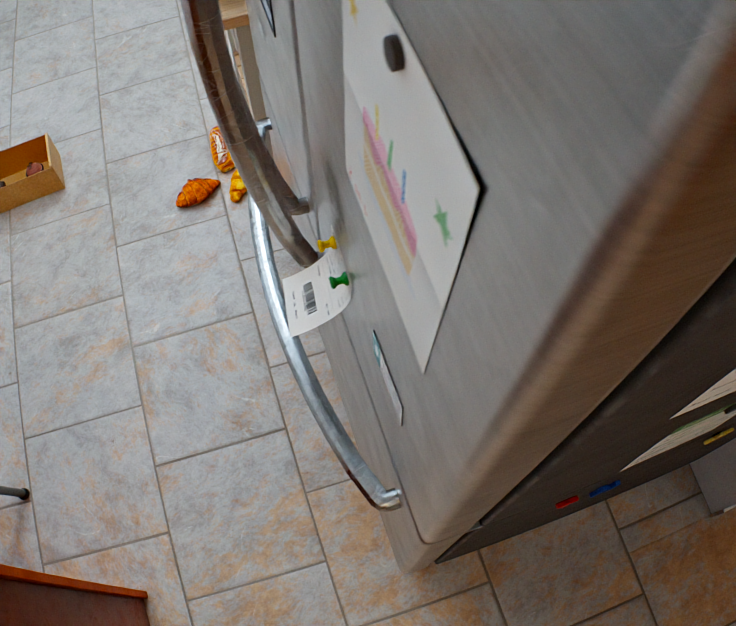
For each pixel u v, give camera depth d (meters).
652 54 0.124
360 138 0.441
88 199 1.882
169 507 1.483
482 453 0.376
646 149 0.140
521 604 1.390
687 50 0.113
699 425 0.656
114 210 1.863
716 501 1.441
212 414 1.588
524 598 1.396
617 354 0.250
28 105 2.075
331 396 1.612
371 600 1.396
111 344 1.669
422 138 0.302
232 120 0.601
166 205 1.869
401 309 0.478
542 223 0.205
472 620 1.375
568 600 1.391
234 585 1.406
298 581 1.413
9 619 0.779
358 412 1.140
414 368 0.499
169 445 1.551
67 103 2.072
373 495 0.889
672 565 1.419
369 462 1.235
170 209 1.863
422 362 0.459
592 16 0.140
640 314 0.213
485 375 0.318
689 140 0.128
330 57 0.461
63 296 1.733
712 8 0.103
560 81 0.165
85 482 1.504
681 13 0.110
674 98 0.124
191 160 1.945
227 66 0.544
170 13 2.280
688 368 0.335
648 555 1.432
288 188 0.882
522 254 0.229
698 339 0.281
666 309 0.219
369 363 0.772
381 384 0.720
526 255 0.226
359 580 1.416
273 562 1.431
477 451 0.382
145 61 2.157
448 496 0.519
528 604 1.389
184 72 2.125
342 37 0.403
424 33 0.255
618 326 0.217
